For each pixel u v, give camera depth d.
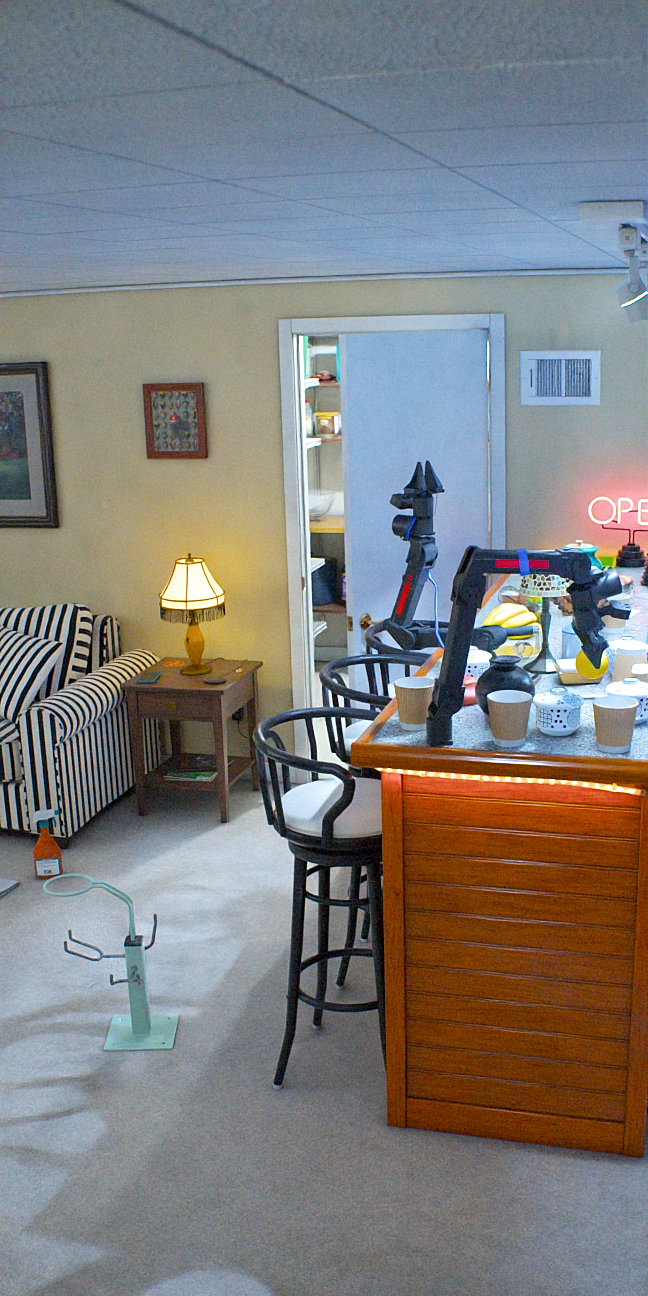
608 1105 3.148
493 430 5.207
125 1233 2.934
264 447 5.508
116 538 5.811
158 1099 3.471
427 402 4.931
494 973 3.139
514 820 3.020
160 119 1.192
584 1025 3.109
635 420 5.054
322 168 1.624
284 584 5.646
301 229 2.659
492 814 3.031
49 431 5.737
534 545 5.298
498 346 5.113
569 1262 2.792
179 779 5.507
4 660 5.386
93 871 4.974
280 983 4.086
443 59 0.953
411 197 2.032
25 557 5.965
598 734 2.921
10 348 5.711
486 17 0.816
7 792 5.160
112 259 3.517
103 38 0.844
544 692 3.074
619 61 0.956
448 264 4.457
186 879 4.882
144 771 5.501
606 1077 3.129
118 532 5.801
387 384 4.757
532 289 5.030
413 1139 3.265
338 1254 2.849
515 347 5.109
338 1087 3.508
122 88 1.026
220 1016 3.896
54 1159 3.214
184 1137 3.300
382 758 3.004
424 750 2.975
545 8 0.791
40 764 5.040
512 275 5.026
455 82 1.041
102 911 4.628
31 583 5.992
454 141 1.395
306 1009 3.923
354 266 4.463
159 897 4.732
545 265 4.661
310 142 1.387
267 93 1.077
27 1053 3.708
